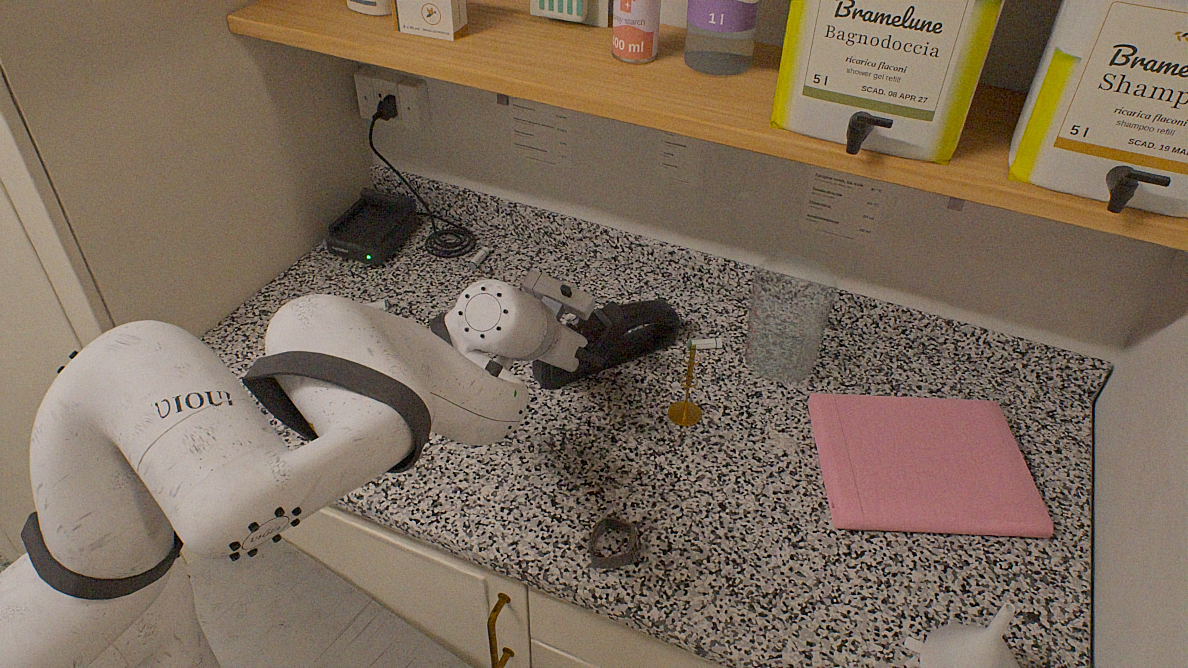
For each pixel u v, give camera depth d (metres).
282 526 0.575
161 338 0.574
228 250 1.247
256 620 1.056
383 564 1.143
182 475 0.536
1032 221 1.097
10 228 1.024
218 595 1.081
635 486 1.050
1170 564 0.789
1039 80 0.805
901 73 0.821
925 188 0.867
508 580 1.031
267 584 1.095
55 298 1.074
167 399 0.550
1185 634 0.717
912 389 1.196
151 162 1.080
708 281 1.343
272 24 1.098
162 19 1.036
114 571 0.615
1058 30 0.773
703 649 0.899
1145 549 0.859
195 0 1.072
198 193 1.165
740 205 1.260
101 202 1.030
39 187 0.954
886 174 0.875
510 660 1.156
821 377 1.209
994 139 0.912
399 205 1.427
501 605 1.047
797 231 1.246
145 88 1.041
